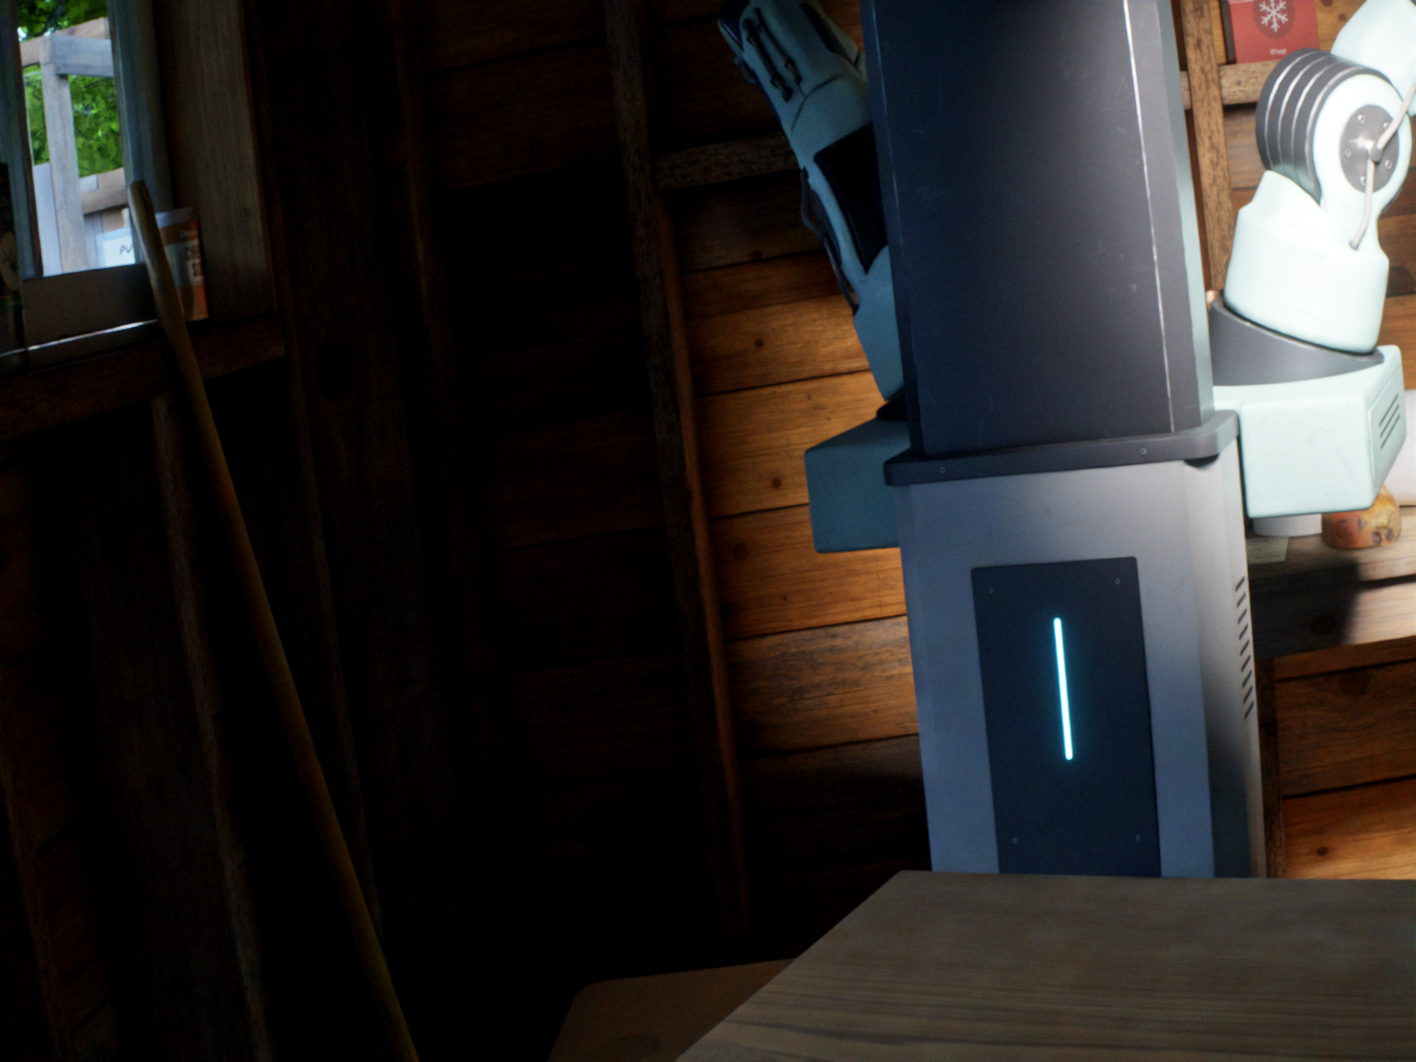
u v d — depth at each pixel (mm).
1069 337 1478
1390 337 2703
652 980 2543
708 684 2760
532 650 2944
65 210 7378
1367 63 1563
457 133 2842
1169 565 1456
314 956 2387
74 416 1694
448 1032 2828
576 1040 2386
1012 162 1474
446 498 2771
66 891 1869
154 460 1874
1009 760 1543
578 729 2953
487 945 2876
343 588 2746
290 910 2382
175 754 1918
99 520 1892
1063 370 1485
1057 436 1496
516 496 2912
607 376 2866
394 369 2699
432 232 2798
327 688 2331
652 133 2700
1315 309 1578
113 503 1887
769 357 2830
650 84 2726
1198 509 1445
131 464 1878
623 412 2872
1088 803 1517
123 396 1804
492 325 2877
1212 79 2541
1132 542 1467
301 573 2313
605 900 2989
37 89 12328
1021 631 1519
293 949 2390
